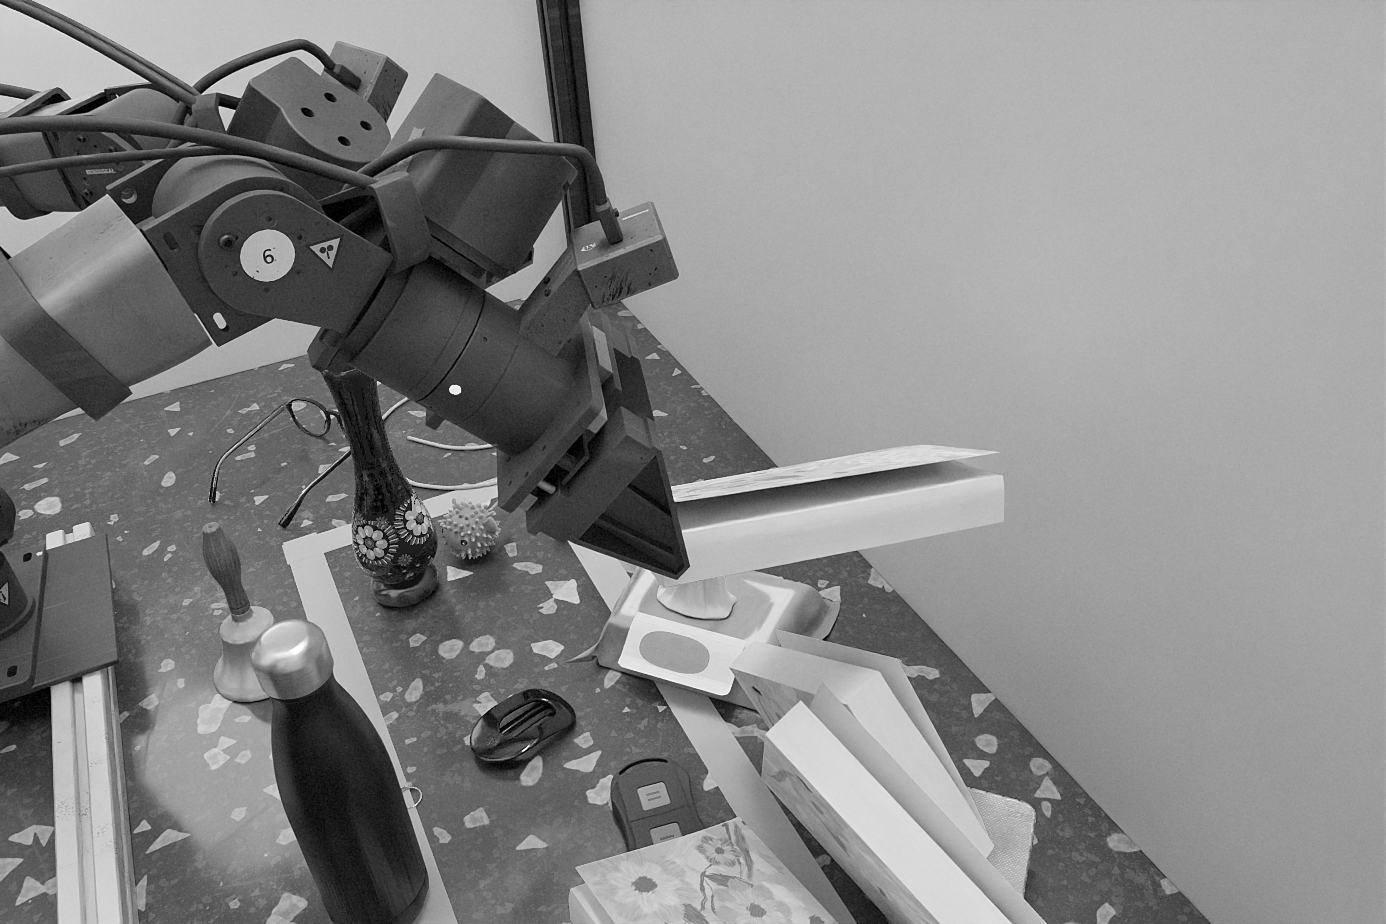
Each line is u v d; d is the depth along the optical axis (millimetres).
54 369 409
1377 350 523
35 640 964
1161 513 686
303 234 440
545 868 822
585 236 522
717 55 1039
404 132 496
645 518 569
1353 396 542
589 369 528
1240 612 651
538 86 1390
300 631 653
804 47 898
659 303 1378
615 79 1288
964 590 925
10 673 937
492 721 916
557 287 513
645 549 580
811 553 616
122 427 1324
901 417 934
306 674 645
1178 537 679
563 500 527
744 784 873
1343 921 651
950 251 802
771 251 1059
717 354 1257
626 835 825
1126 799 808
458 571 1089
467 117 473
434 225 488
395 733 931
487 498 1179
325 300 458
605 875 672
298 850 845
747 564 608
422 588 1050
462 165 480
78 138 602
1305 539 593
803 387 1084
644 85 1217
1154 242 626
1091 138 646
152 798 891
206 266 423
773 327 1105
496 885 813
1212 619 674
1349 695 598
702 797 865
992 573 879
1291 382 572
